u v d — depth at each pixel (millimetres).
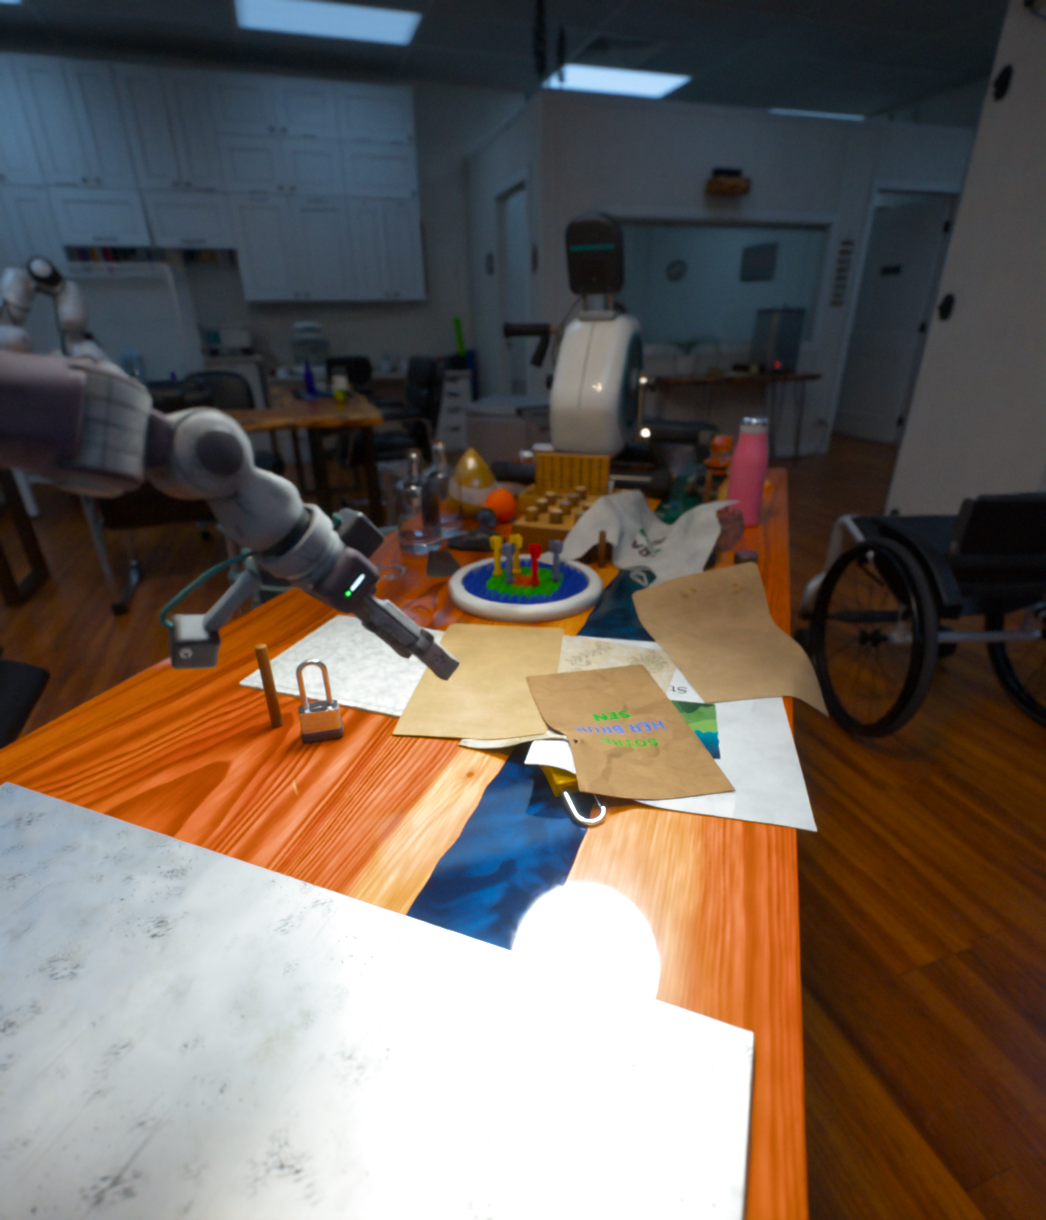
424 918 477
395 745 673
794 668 810
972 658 2377
